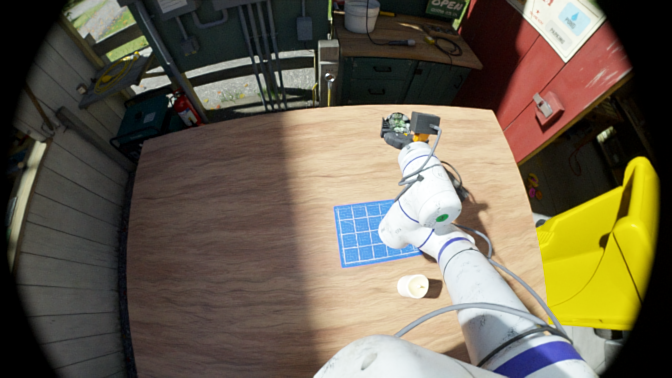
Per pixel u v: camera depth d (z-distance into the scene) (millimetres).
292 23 1255
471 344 213
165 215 810
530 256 789
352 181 881
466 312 264
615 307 539
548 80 780
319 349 677
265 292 737
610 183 2013
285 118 971
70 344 731
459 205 430
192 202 833
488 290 258
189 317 684
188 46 1154
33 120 647
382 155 922
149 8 827
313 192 862
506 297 227
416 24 1274
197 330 670
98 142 1247
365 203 851
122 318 1329
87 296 1025
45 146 747
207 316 693
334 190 867
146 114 1502
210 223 809
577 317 785
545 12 614
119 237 1567
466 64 1169
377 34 1183
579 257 763
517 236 821
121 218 1641
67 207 973
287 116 975
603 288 610
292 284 751
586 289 722
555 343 114
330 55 937
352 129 960
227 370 626
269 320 705
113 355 1077
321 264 777
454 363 64
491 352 156
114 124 1512
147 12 828
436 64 1227
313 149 921
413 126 507
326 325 707
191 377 598
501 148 973
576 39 516
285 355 664
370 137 949
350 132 954
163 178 864
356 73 1327
